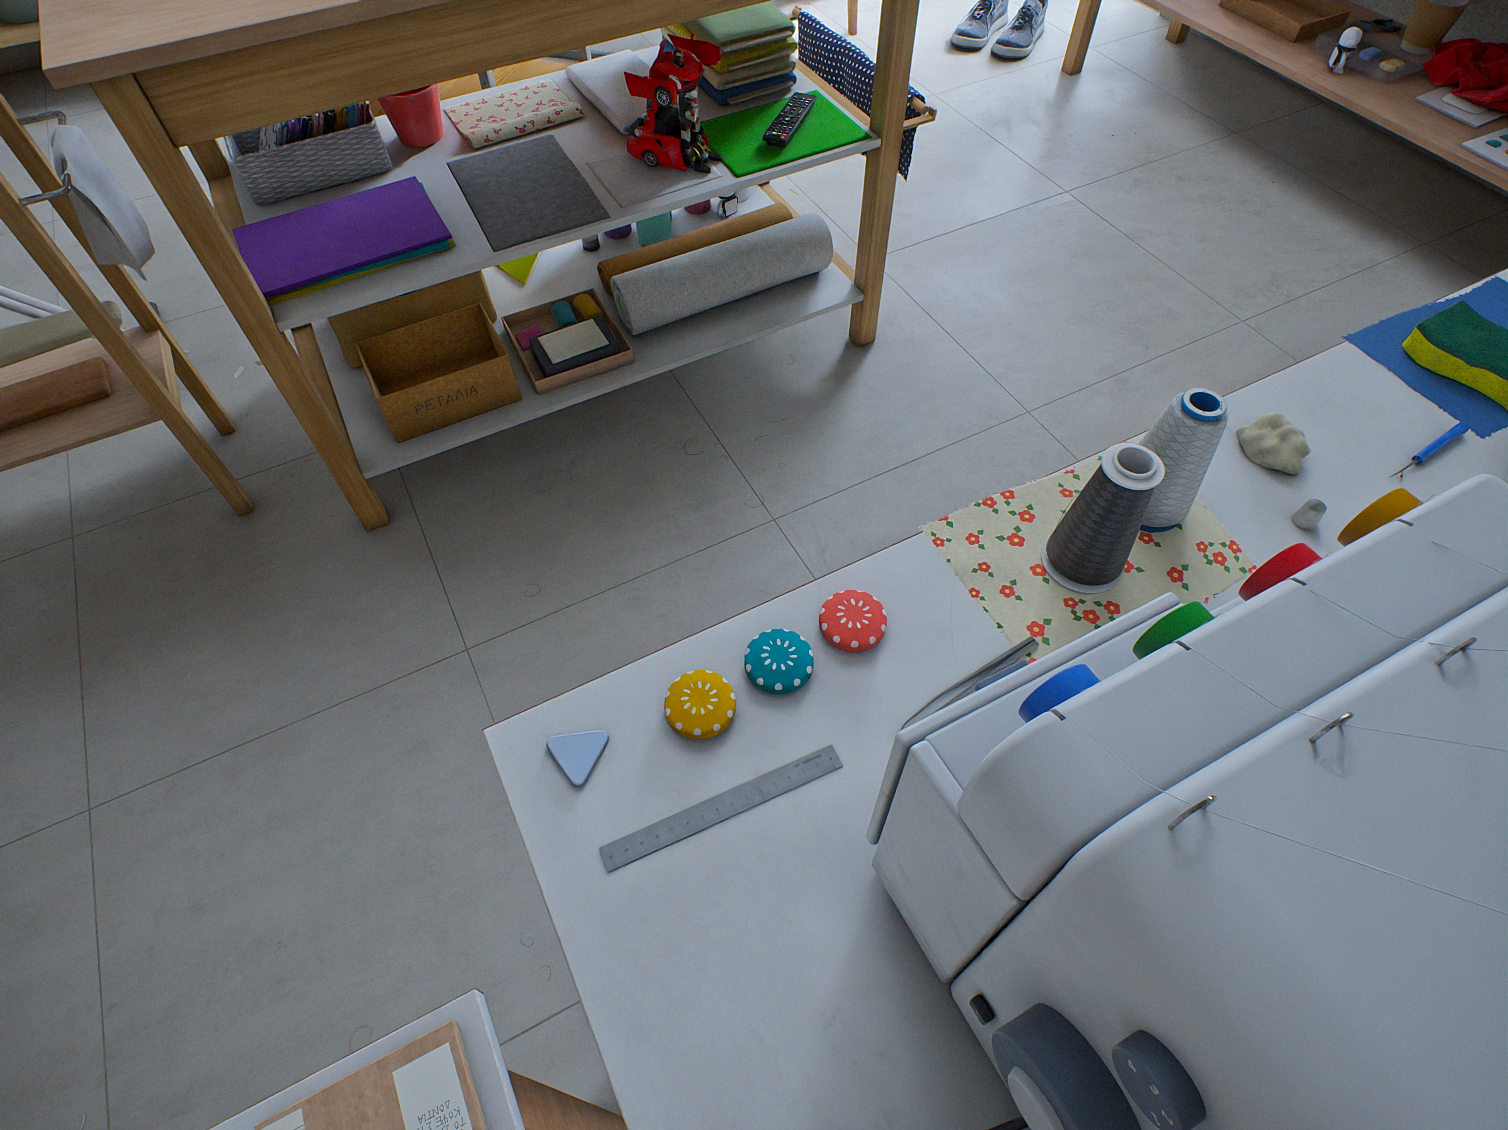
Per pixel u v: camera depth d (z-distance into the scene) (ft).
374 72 3.555
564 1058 3.608
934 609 2.019
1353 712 0.910
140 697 4.665
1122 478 1.780
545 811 1.754
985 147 7.770
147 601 5.038
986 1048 1.435
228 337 6.443
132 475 5.635
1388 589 1.069
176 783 4.369
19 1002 3.785
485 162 4.886
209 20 3.191
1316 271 6.601
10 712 4.630
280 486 5.547
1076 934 0.953
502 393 5.200
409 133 4.928
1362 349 2.510
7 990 3.815
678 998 1.545
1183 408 1.903
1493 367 2.333
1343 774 0.872
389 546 5.236
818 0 9.691
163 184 3.461
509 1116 1.446
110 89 3.164
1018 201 7.252
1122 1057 0.893
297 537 5.295
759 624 2.006
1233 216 7.051
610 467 5.576
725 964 1.576
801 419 5.793
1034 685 1.287
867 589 2.057
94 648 4.856
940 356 6.131
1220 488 2.215
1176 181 7.373
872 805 1.745
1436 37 6.640
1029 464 5.506
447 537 5.267
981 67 8.666
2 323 6.606
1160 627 1.113
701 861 1.687
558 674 4.687
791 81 5.292
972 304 6.465
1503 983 0.757
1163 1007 0.845
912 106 5.128
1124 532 1.877
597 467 5.579
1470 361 2.357
